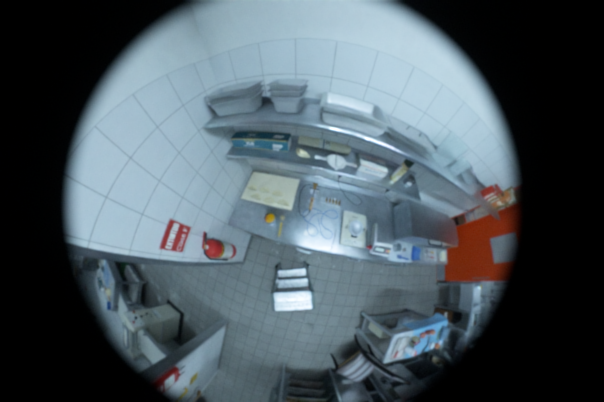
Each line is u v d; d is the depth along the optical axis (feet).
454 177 1.215
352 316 4.435
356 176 2.419
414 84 0.835
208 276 5.432
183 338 3.287
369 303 4.643
